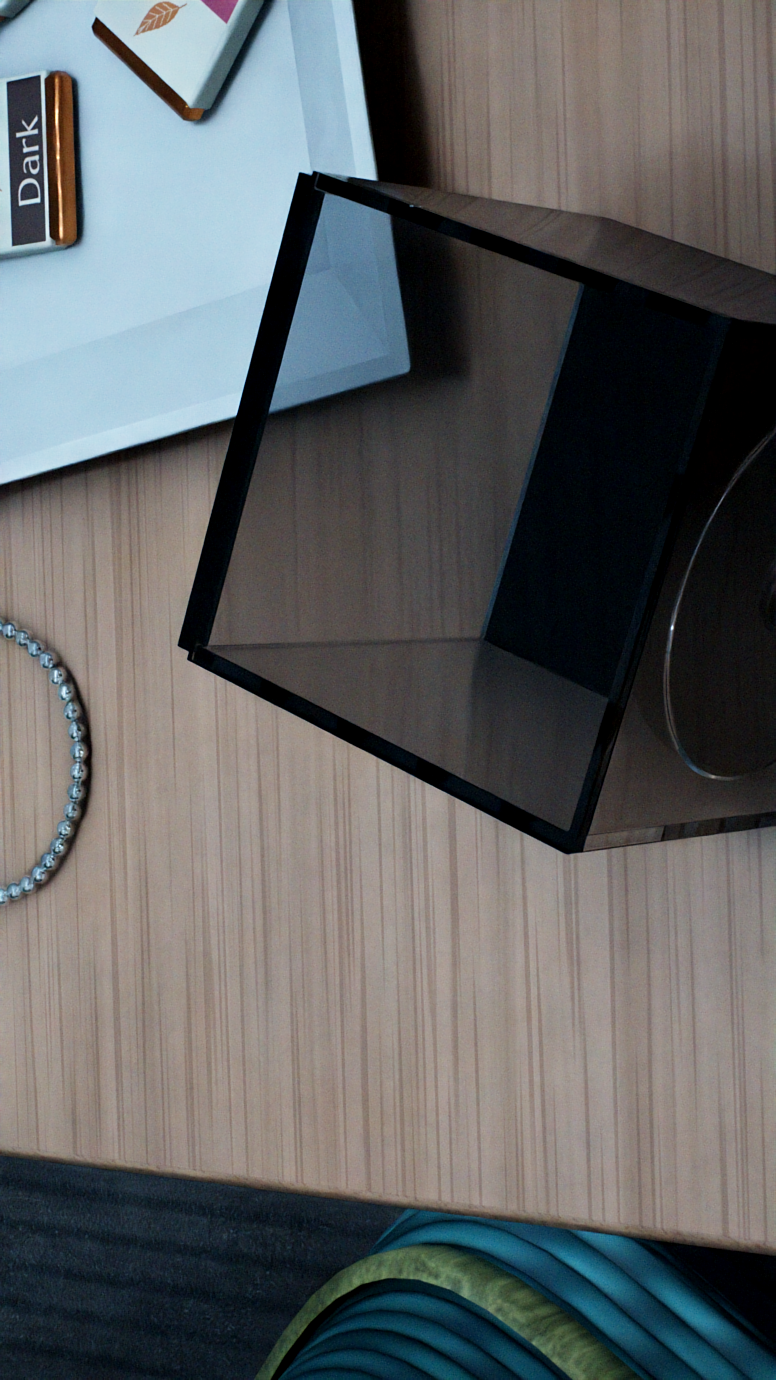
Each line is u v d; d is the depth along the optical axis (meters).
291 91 0.520
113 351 0.546
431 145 0.505
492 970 0.502
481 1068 0.504
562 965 0.492
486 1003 0.503
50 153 0.551
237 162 0.528
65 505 0.565
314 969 0.527
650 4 0.475
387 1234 1.224
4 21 0.566
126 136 0.546
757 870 0.467
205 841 0.544
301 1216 1.591
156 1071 0.554
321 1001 0.527
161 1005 0.552
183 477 0.545
